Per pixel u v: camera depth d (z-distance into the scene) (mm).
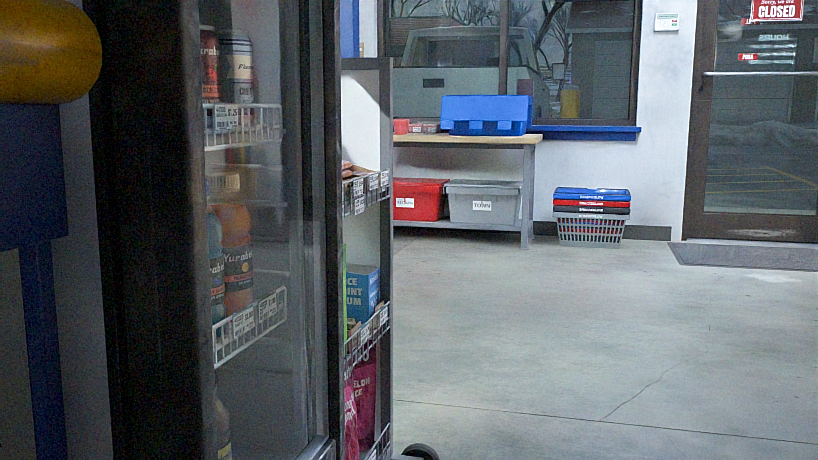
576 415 2179
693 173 4937
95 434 695
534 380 2452
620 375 2500
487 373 2514
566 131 4975
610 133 4907
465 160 5192
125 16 617
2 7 513
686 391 2363
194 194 638
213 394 686
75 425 699
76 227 662
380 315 1588
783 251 4570
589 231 4675
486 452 1946
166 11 607
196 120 635
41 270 637
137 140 634
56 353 660
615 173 4955
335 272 1096
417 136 4651
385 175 1577
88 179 651
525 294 3552
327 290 1096
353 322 1542
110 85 646
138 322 664
